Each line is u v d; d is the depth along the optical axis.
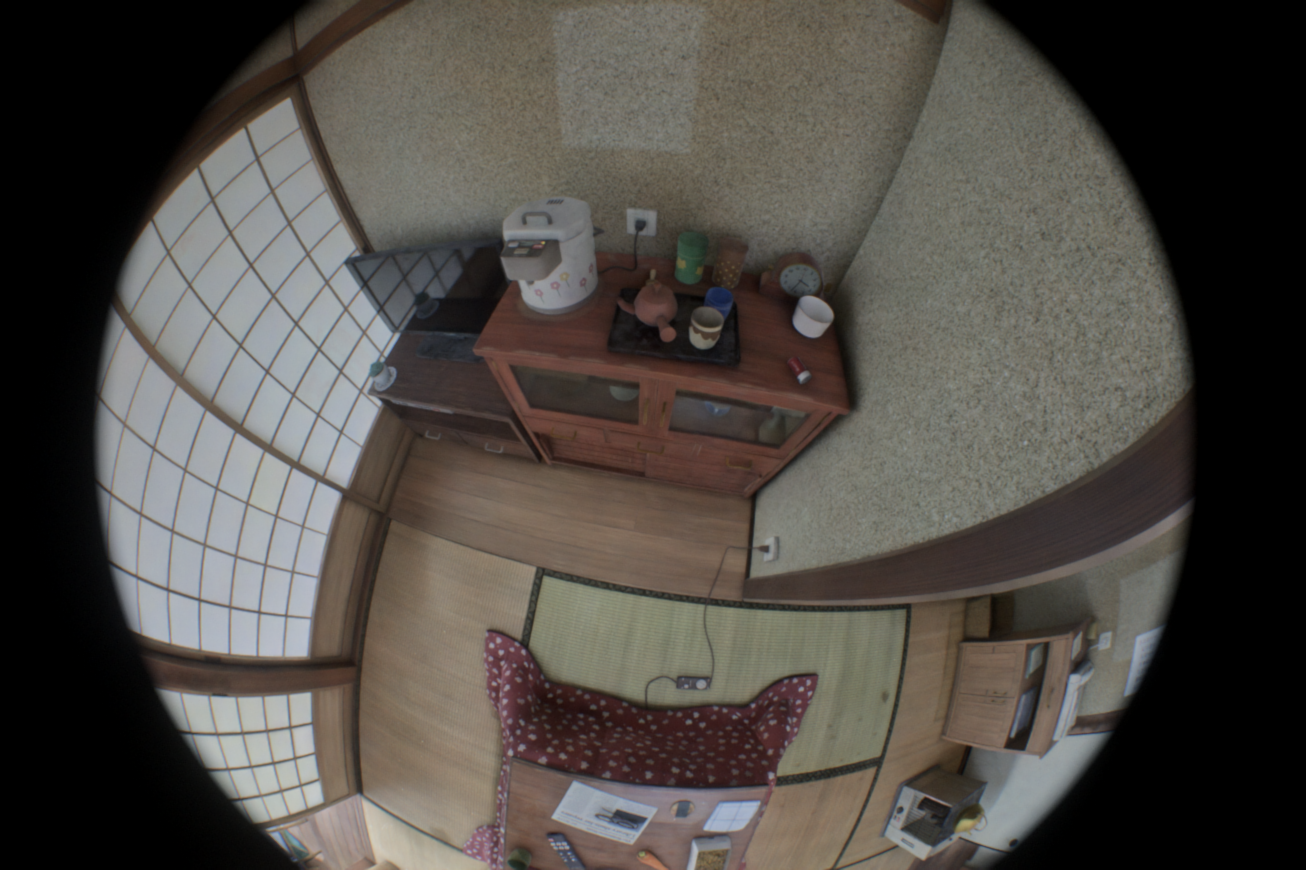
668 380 0.743
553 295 0.729
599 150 0.639
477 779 0.825
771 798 0.827
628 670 1.129
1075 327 0.143
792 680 1.077
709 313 0.715
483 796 0.781
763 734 0.863
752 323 0.804
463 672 1.066
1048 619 0.665
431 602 1.185
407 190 0.715
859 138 0.459
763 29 0.287
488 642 1.115
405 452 1.468
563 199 0.649
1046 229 0.148
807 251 0.802
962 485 0.359
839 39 0.248
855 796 0.760
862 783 0.795
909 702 0.980
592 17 0.302
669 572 1.309
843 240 0.732
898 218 0.524
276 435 0.683
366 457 1.182
